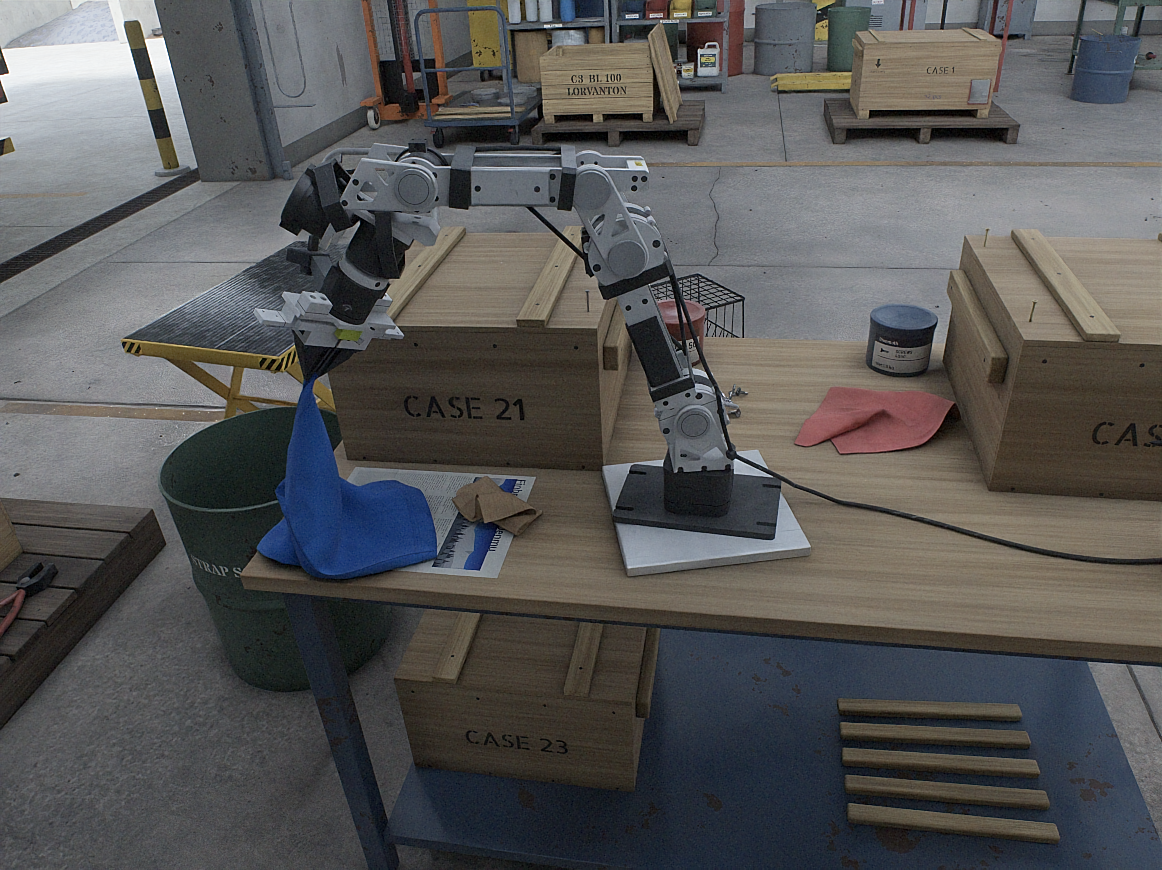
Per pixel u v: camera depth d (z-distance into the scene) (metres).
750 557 1.069
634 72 6.007
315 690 1.254
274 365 1.888
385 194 0.899
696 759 1.536
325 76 6.527
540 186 0.900
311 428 1.042
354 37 6.972
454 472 1.287
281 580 1.100
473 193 0.902
